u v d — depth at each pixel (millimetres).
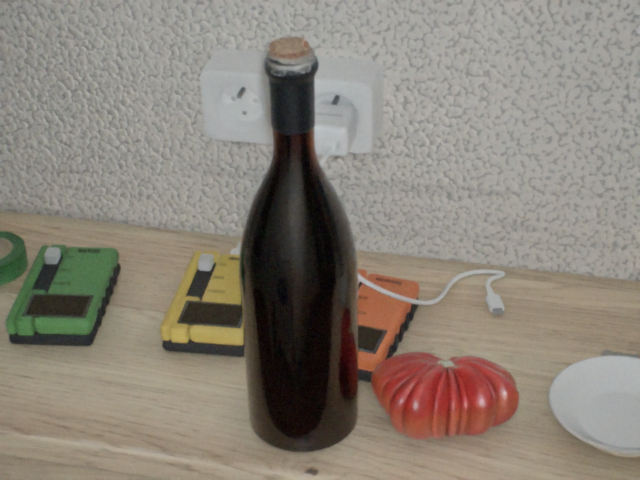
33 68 1106
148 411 938
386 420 924
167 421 928
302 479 879
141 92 1094
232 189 1126
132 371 980
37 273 1056
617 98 994
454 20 991
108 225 1165
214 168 1118
